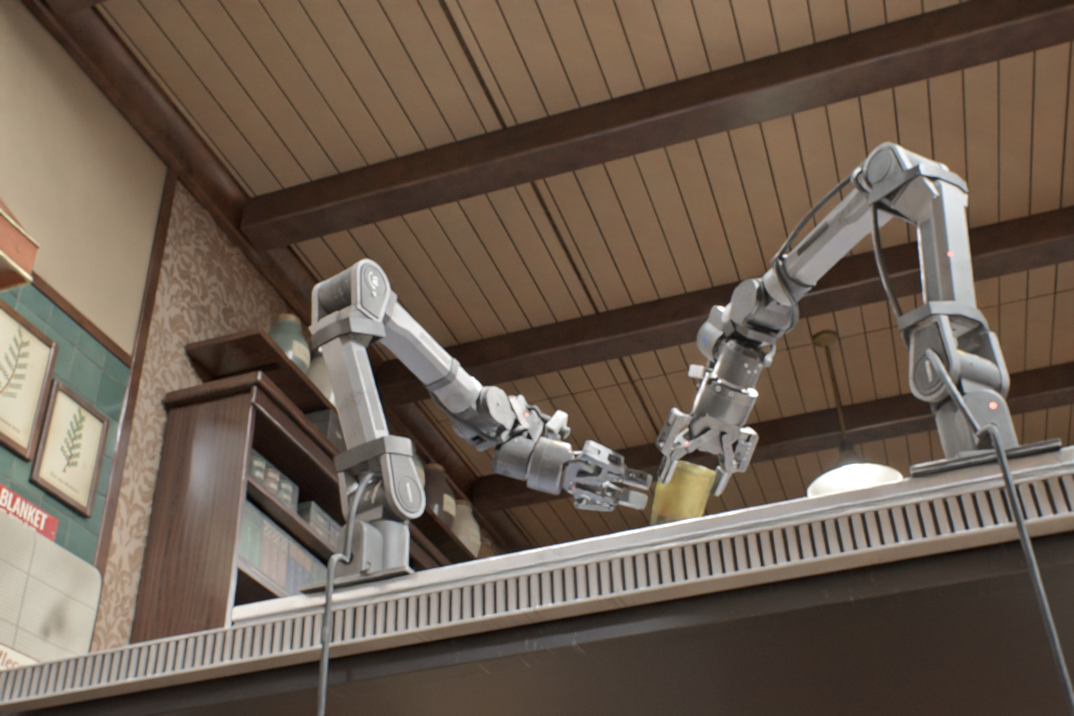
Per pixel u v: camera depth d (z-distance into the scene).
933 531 1.056
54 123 2.920
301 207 3.577
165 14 3.079
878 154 1.372
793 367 4.610
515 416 1.707
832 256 1.483
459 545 4.400
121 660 1.322
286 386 3.441
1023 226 3.859
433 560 4.005
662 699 1.457
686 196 3.745
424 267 4.006
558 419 1.723
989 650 1.343
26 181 2.769
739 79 3.250
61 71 2.993
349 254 3.935
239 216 3.676
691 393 4.745
